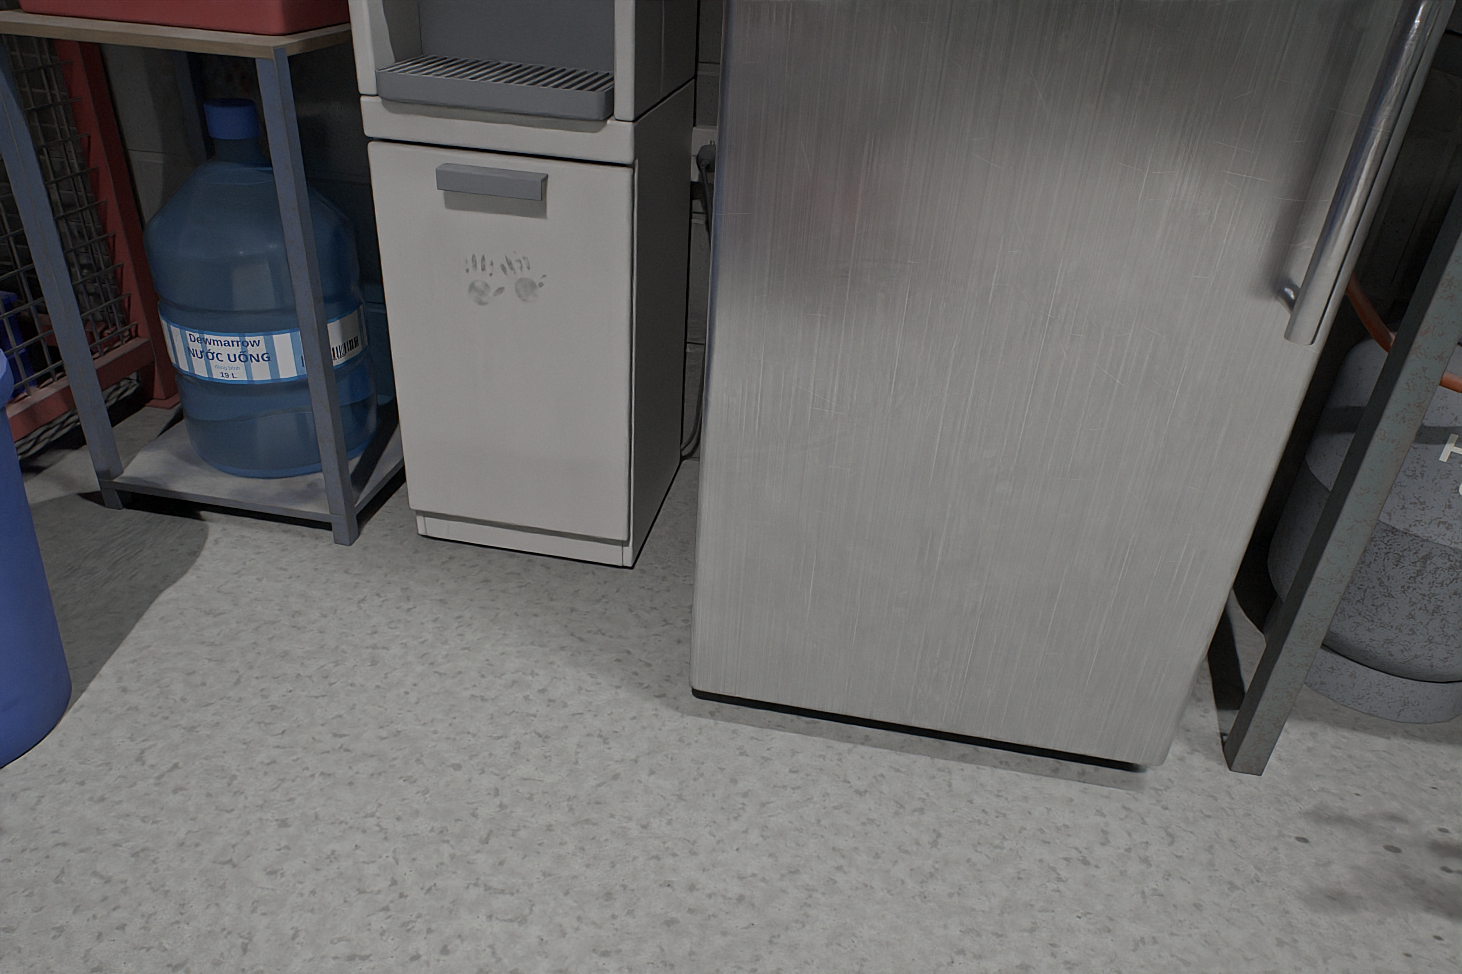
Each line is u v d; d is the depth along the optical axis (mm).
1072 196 811
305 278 1218
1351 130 754
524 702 1169
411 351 1259
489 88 1066
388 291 1224
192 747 1080
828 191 843
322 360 1273
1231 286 824
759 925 937
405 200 1163
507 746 1109
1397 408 911
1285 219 792
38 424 1479
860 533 1000
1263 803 1104
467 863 976
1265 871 1025
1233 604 1423
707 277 1517
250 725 1113
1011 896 981
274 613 1279
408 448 1332
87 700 1130
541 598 1339
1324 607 1021
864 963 910
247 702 1143
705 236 1487
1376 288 1366
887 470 961
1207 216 801
